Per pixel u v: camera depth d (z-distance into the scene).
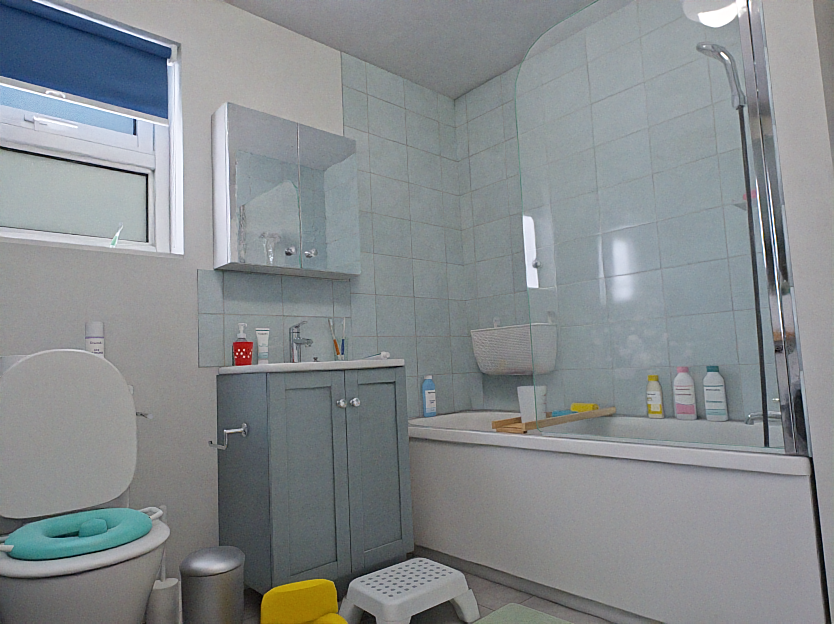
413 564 1.821
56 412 1.506
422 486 2.240
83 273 1.785
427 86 2.982
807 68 1.326
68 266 1.758
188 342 1.992
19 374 1.466
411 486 2.290
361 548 1.906
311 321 2.347
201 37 2.143
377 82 2.747
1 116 1.810
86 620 1.152
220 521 1.985
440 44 2.595
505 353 2.606
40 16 1.816
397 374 2.097
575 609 1.736
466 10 2.354
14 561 1.154
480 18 2.413
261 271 2.173
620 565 1.599
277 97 2.351
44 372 1.505
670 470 1.499
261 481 1.753
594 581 1.659
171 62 2.101
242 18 2.274
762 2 1.355
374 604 1.576
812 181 1.303
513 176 2.809
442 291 2.918
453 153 3.091
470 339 3.001
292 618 1.437
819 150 1.307
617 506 1.610
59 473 1.485
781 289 1.319
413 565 1.812
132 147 2.069
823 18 1.420
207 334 2.035
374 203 2.654
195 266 2.037
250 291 2.169
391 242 2.704
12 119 1.830
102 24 1.927
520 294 2.755
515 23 2.461
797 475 1.281
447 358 2.893
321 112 2.502
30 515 1.426
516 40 2.593
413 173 2.857
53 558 1.152
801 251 1.294
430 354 2.811
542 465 1.809
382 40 2.541
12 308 1.647
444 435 2.136
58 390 1.519
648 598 1.535
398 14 2.359
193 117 2.089
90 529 1.216
